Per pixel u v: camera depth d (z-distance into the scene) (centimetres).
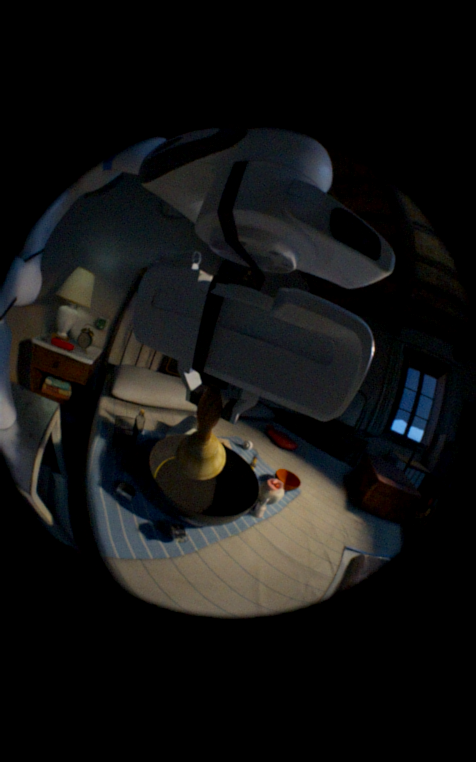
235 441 77.3
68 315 47.8
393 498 25.4
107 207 39.7
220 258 119.1
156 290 10.3
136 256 77.0
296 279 200.1
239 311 8.9
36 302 33.6
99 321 73.5
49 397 43.2
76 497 27.9
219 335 9.7
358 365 6.8
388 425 152.4
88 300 55.7
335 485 57.7
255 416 128.8
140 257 79.2
